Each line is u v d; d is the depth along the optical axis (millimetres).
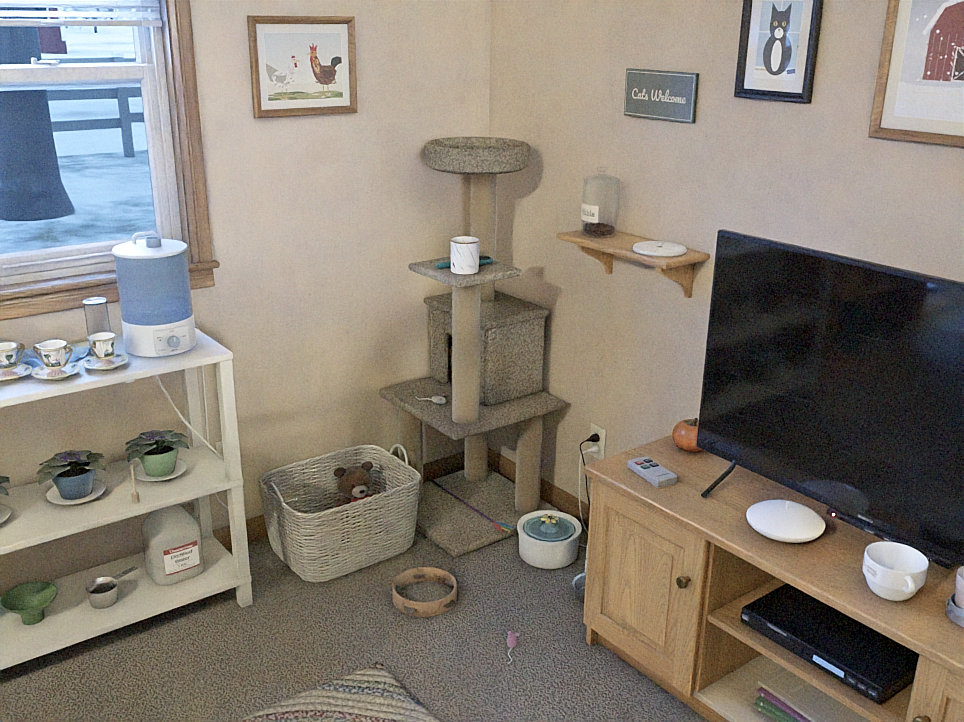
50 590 2615
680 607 2317
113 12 2493
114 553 2894
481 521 3250
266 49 2721
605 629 2571
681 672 2362
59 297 2569
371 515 2965
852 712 2226
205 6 2596
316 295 3065
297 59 2786
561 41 2921
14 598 2588
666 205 2717
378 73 2973
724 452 2378
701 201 2613
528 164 3162
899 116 2108
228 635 2697
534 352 3189
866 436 2046
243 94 2730
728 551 2136
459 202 3306
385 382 3334
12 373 2355
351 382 3246
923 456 1950
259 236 2886
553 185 3084
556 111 3002
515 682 2522
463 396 2960
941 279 1849
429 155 2974
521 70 3095
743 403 2298
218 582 2769
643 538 2377
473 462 3502
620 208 2865
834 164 2270
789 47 2290
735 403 2317
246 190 2819
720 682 2398
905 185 2141
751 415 2285
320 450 3248
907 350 1930
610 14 2740
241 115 2744
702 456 2542
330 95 2883
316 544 2881
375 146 3041
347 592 2904
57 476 2543
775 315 2171
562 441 3317
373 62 2952
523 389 3207
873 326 1980
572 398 3226
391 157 3088
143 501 2561
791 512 2133
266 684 2503
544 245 3181
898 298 1923
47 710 2400
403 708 2399
